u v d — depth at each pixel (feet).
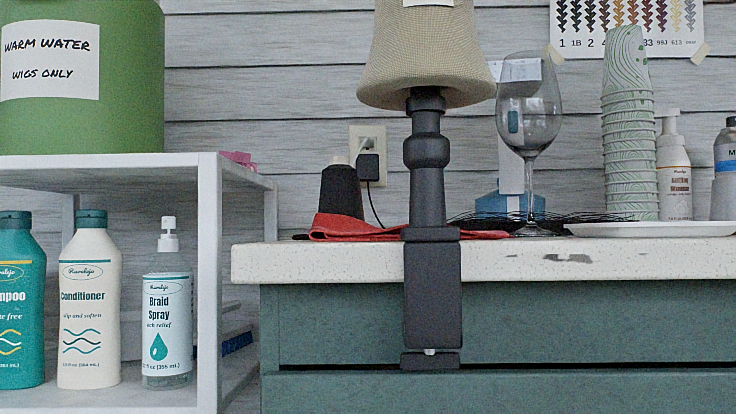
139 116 2.419
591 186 3.188
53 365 2.552
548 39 3.227
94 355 2.144
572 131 3.207
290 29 3.281
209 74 3.287
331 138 3.240
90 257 2.160
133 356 2.612
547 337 1.552
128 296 3.230
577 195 3.182
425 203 1.418
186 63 3.266
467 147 3.209
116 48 2.338
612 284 1.555
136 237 3.249
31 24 2.230
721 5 3.230
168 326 2.119
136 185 2.635
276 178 3.247
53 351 2.865
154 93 2.524
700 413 1.470
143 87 2.445
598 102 3.195
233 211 3.223
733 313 1.542
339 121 3.255
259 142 3.248
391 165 3.205
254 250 1.389
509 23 3.249
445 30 1.339
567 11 3.219
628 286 1.553
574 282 1.558
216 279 1.921
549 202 3.180
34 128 2.208
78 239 2.180
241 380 2.263
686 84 3.197
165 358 2.110
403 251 1.355
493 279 1.372
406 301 1.335
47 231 3.236
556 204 3.177
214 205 1.931
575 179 3.197
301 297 1.576
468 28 1.383
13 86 2.238
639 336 1.546
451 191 3.206
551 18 3.220
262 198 3.230
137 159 1.951
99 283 2.162
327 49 3.255
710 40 3.199
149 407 1.911
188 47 3.281
